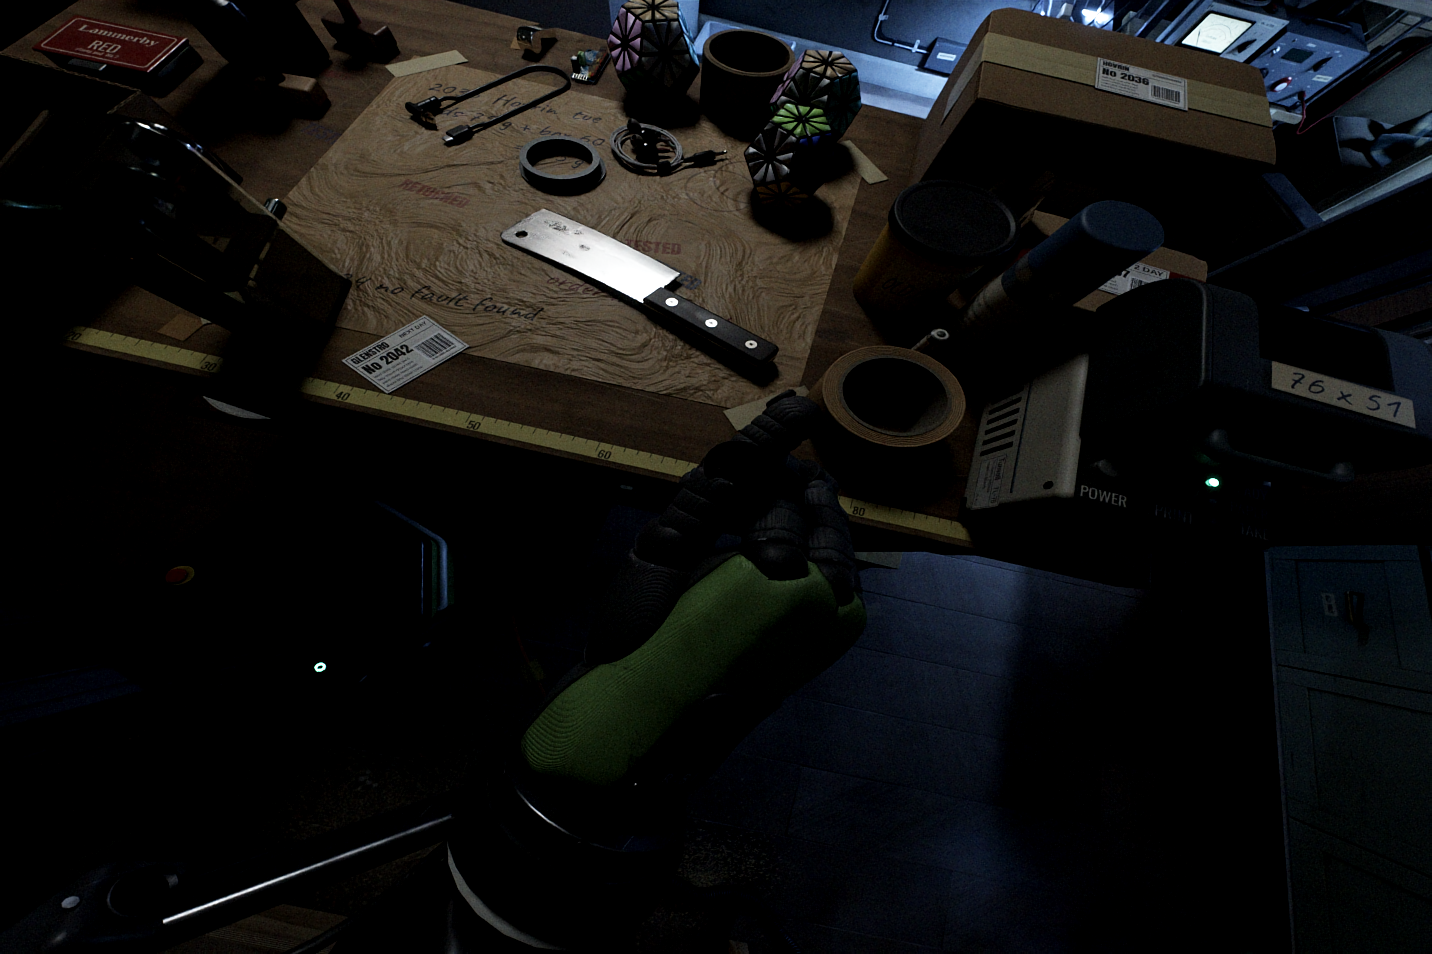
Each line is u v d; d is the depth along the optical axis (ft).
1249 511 0.756
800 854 3.104
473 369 1.027
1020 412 0.941
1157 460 0.771
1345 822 2.899
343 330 1.027
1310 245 1.553
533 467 2.841
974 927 3.064
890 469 1.046
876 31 5.302
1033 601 3.836
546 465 1.370
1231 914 3.234
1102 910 3.167
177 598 2.315
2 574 3.183
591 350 1.069
